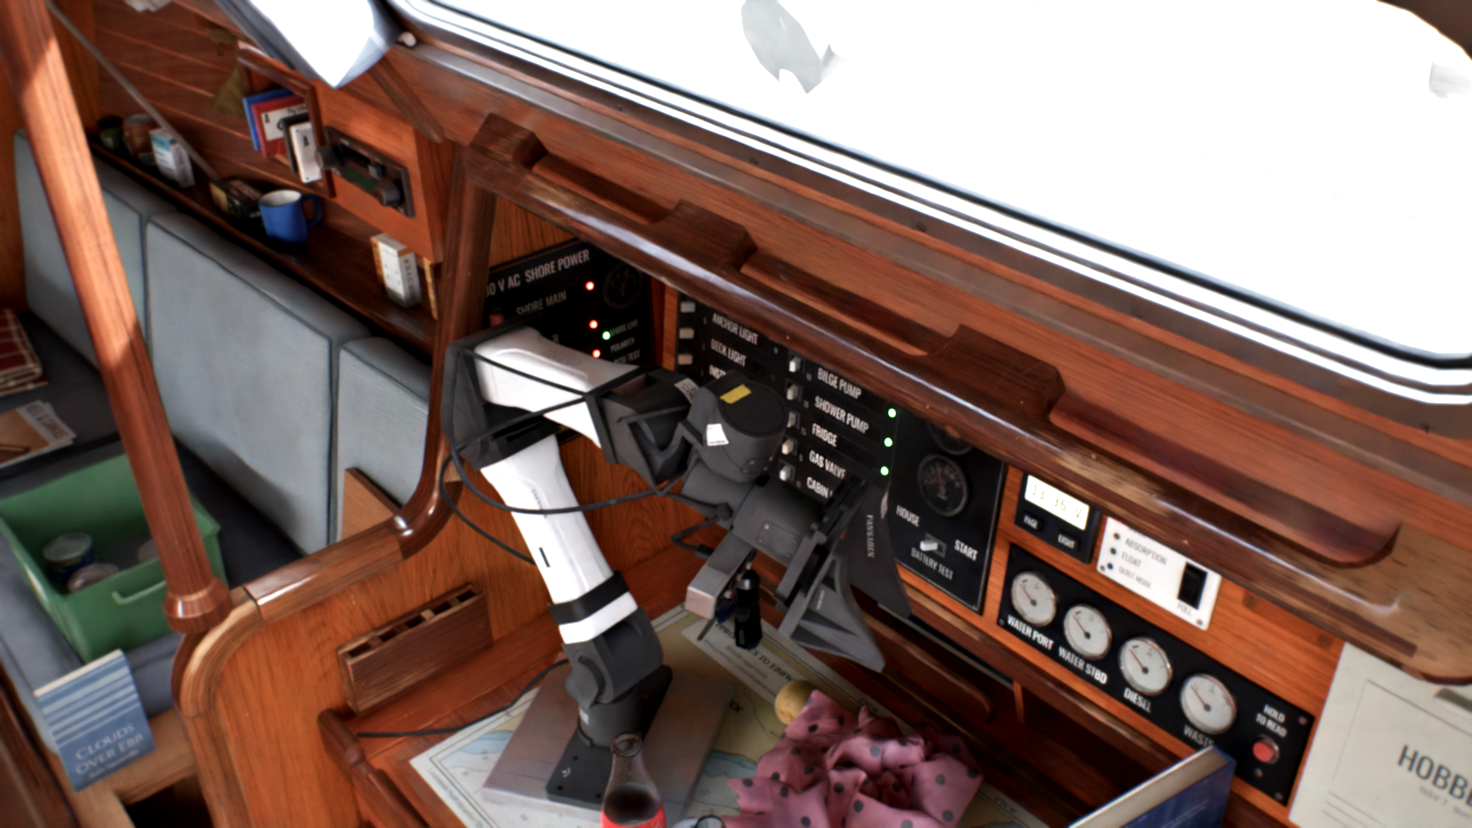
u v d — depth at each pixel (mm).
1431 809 897
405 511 1378
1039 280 632
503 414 1226
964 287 667
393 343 2102
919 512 1250
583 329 1422
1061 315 627
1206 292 548
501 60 926
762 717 1391
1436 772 887
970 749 1345
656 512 1613
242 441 2380
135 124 2870
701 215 890
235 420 2389
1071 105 779
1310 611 575
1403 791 909
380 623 1390
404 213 1338
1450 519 545
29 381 2838
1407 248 841
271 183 2735
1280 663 995
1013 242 613
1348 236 859
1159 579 1053
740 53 1243
